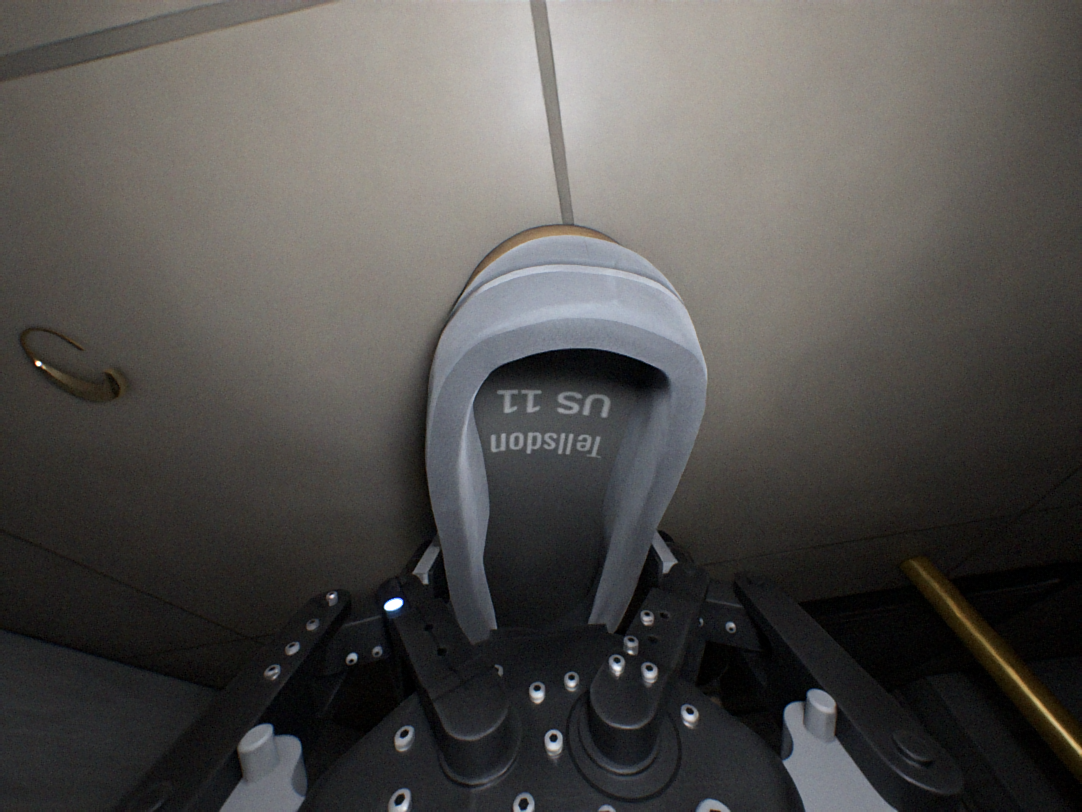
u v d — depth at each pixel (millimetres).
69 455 150
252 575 225
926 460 206
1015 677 232
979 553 302
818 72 90
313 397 141
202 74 81
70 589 217
